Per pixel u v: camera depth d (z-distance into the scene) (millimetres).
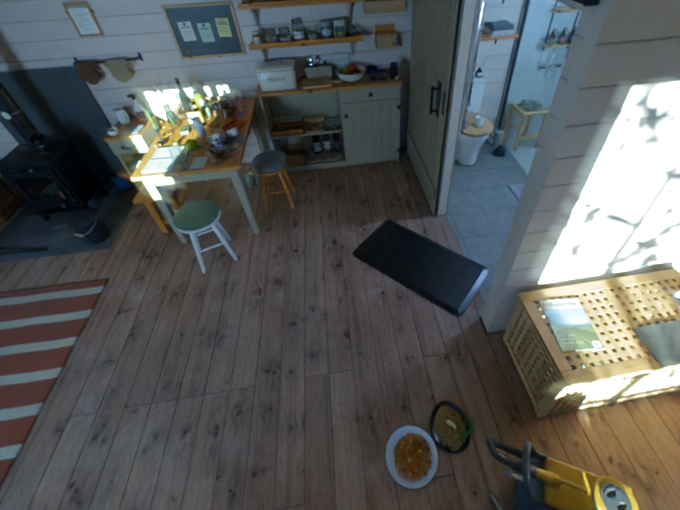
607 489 1362
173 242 2977
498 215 3103
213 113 3068
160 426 1926
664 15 1045
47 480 1758
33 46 2830
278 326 2358
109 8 2740
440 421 1879
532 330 1841
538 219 1588
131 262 2823
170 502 1678
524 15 3229
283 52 3149
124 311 2482
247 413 1961
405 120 3798
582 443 1806
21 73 2919
